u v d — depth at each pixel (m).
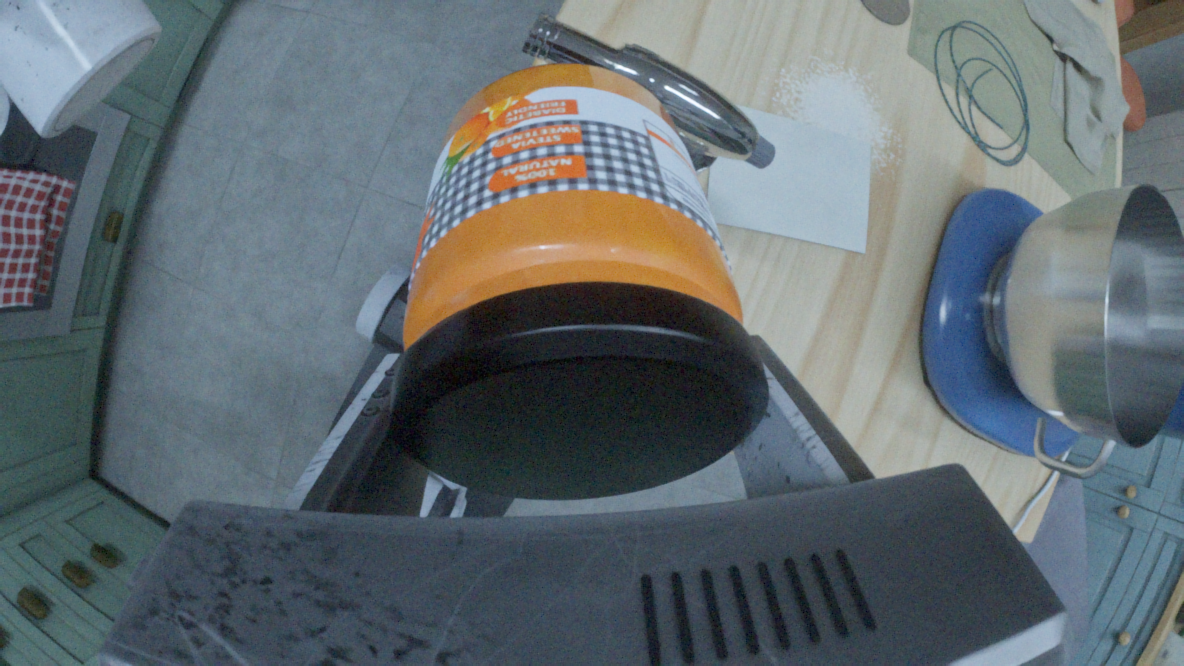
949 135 0.391
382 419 0.082
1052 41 0.400
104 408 1.137
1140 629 0.646
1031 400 0.309
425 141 1.204
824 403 0.392
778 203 0.375
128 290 1.129
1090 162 0.415
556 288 0.063
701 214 0.086
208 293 1.165
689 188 0.089
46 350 0.811
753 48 0.367
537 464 0.088
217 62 1.116
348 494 0.065
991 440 0.393
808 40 0.372
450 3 1.181
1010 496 0.428
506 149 0.084
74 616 0.624
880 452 0.402
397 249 1.215
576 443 0.081
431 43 1.186
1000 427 0.380
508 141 0.086
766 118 0.370
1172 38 0.898
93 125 0.749
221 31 1.108
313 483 0.064
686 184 0.089
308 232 1.187
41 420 0.826
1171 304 0.248
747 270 0.378
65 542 0.779
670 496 1.326
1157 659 0.570
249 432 1.200
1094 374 0.221
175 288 1.150
